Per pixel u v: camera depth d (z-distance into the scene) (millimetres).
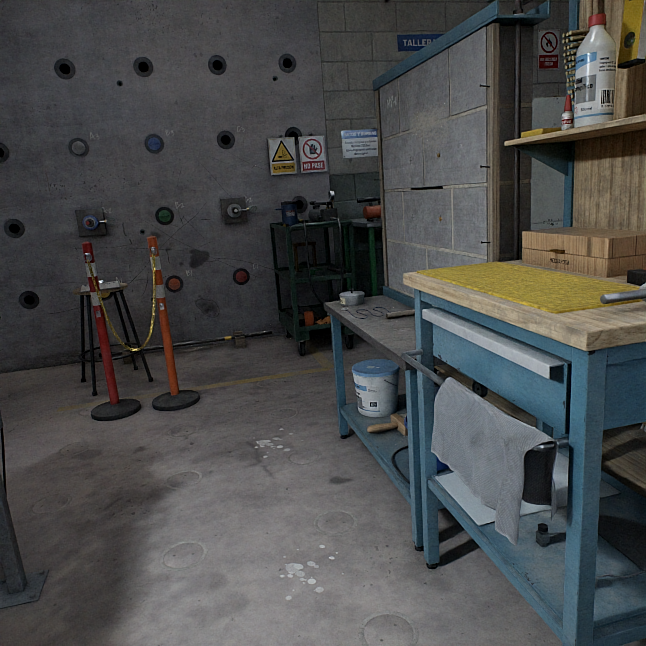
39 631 1456
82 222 3766
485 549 1216
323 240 4272
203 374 3512
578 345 788
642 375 895
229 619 1445
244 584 1572
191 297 4119
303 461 2265
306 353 3795
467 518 1307
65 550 1796
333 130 4110
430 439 1475
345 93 4074
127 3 3610
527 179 1513
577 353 823
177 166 3899
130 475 2264
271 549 1718
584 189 1401
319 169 4122
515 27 1375
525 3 4200
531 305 938
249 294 4221
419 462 1582
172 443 2535
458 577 1533
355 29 3994
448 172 1686
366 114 4145
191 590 1565
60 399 3254
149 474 2260
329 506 1928
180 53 3749
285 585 1555
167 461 2362
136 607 1515
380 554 1654
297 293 4313
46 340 3935
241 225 4095
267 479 2145
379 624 1388
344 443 2399
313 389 3089
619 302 905
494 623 1364
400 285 2204
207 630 1414
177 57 3750
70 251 3847
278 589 1541
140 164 3837
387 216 2244
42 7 3500
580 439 842
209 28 3760
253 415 2787
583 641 927
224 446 2462
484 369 1111
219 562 1676
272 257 4204
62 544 1830
